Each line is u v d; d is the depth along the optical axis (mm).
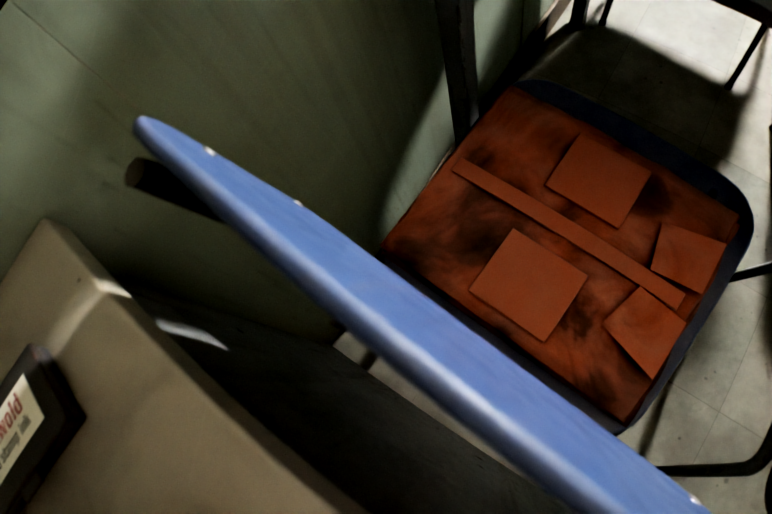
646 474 170
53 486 213
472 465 585
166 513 194
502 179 502
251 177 254
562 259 451
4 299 269
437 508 322
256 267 575
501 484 571
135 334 231
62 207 297
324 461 280
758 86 929
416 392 902
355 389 606
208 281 503
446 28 536
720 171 892
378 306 124
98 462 211
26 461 203
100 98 281
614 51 1052
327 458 288
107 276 272
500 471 675
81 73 259
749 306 792
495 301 454
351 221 745
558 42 1097
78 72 256
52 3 217
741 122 913
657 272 421
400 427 545
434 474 419
